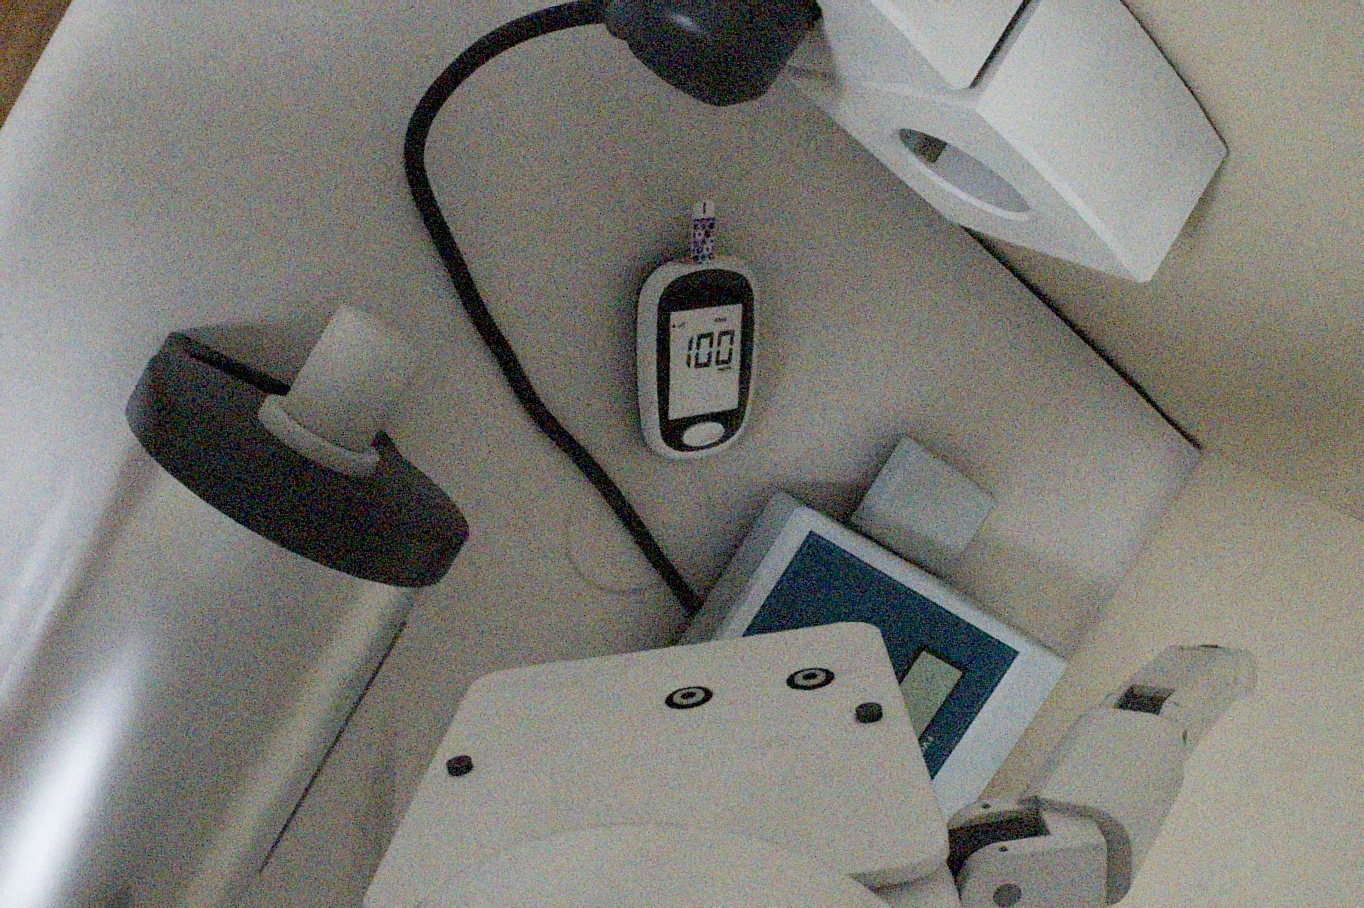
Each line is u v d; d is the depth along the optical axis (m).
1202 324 0.434
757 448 0.501
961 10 0.216
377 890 0.145
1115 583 0.670
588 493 0.468
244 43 0.342
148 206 0.346
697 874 0.107
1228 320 0.408
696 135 0.430
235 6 0.336
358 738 0.459
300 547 0.292
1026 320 0.551
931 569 0.552
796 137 0.451
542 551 0.468
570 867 0.109
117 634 0.294
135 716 0.295
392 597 0.324
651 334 0.431
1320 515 0.595
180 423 0.288
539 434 0.447
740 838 0.114
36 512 0.363
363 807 0.473
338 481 0.318
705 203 0.425
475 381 0.425
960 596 0.516
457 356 0.418
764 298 0.473
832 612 0.496
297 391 0.328
